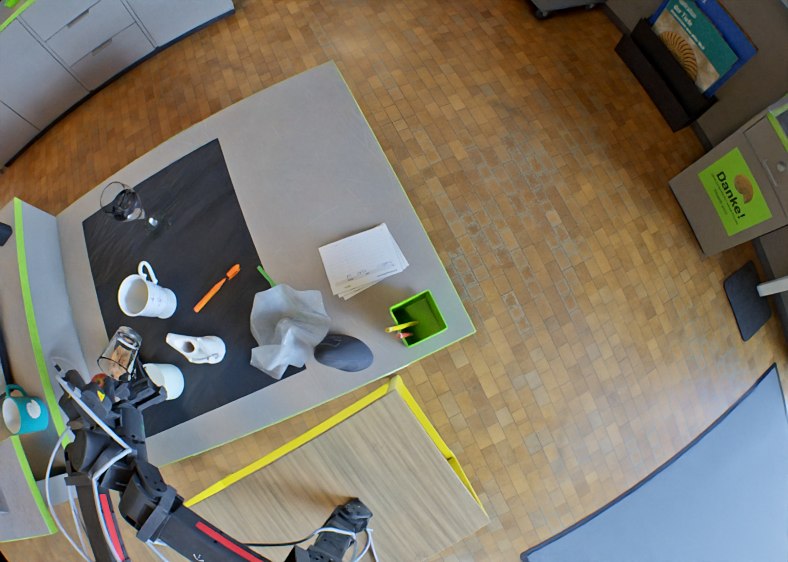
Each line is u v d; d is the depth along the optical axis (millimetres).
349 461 866
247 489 850
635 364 1605
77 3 1210
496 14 1922
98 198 937
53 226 909
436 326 877
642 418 1562
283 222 920
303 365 865
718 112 1569
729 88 1418
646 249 1694
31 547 1370
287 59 1863
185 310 884
